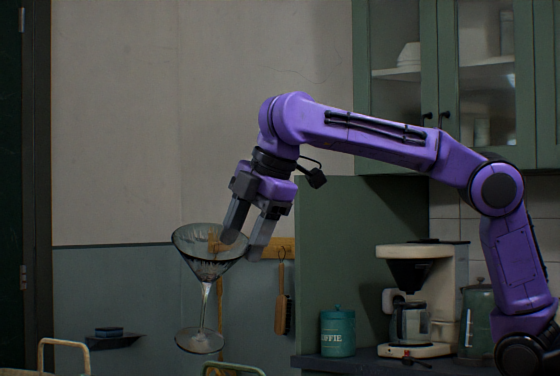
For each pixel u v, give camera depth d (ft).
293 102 6.122
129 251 16.345
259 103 15.788
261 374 4.909
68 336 15.669
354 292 12.925
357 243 12.969
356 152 6.300
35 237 15.349
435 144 6.262
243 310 16.000
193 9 16.754
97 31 16.066
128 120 16.378
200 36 16.643
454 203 13.471
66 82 15.732
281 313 15.135
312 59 15.100
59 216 15.624
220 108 16.337
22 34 15.301
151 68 16.648
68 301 15.684
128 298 16.316
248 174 6.180
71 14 15.797
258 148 6.251
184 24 16.892
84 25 15.930
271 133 6.153
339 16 14.771
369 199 13.104
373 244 13.132
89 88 15.969
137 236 16.438
